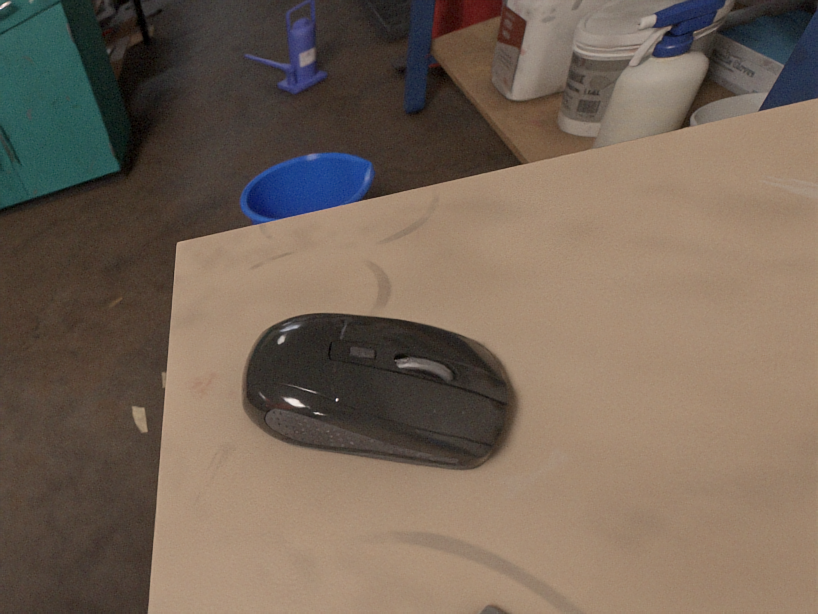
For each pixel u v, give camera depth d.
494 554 0.173
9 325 1.714
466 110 1.369
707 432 0.169
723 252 0.204
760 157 0.223
